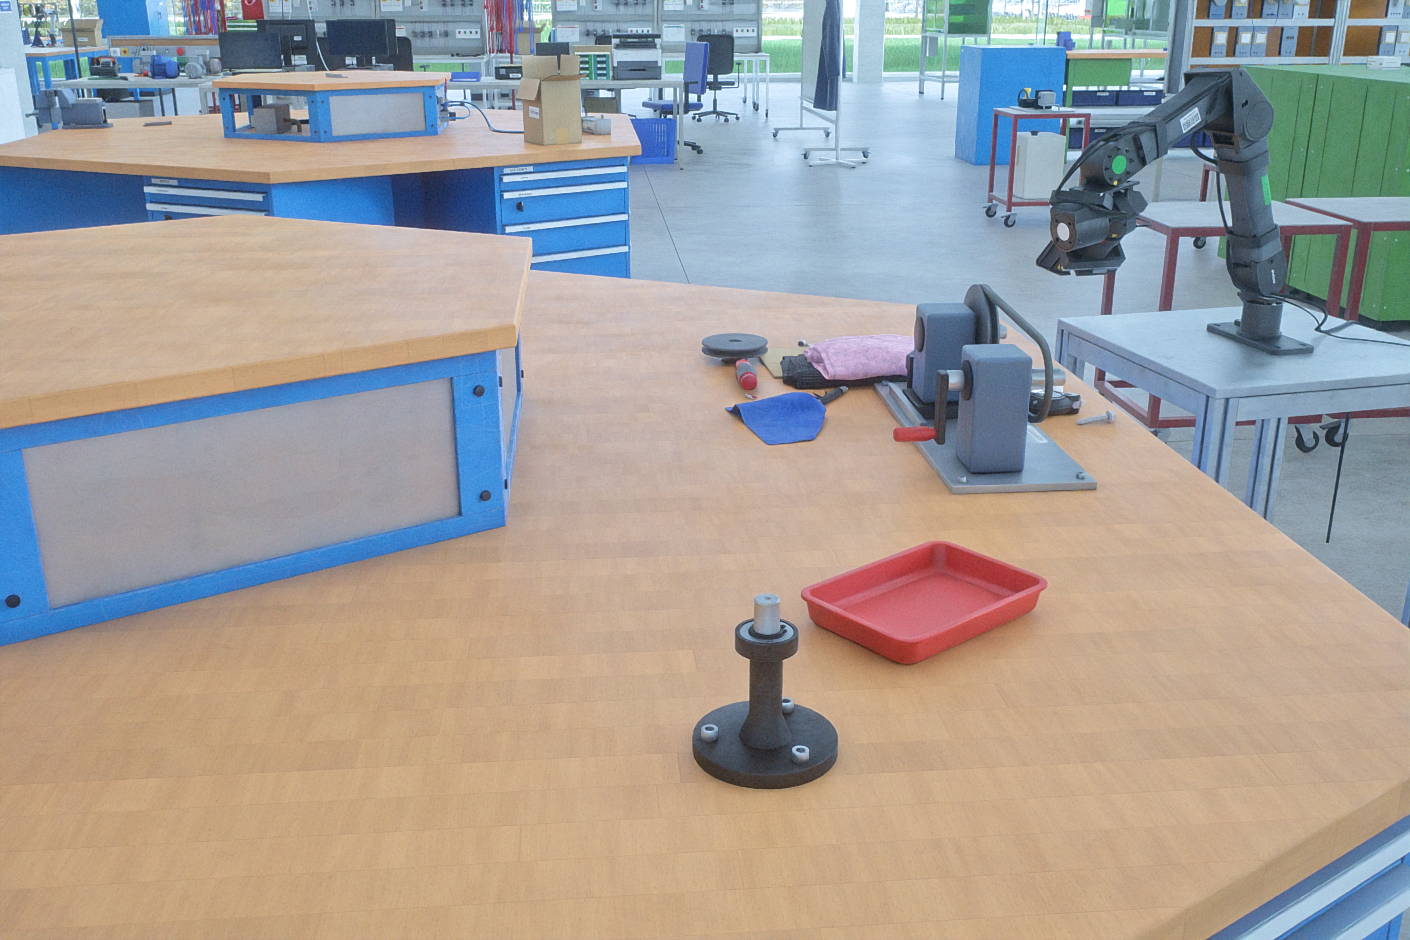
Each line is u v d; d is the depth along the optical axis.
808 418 1.784
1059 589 1.291
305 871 0.877
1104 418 1.788
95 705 1.084
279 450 1.288
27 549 1.174
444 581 1.313
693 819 0.931
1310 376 2.009
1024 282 7.071
